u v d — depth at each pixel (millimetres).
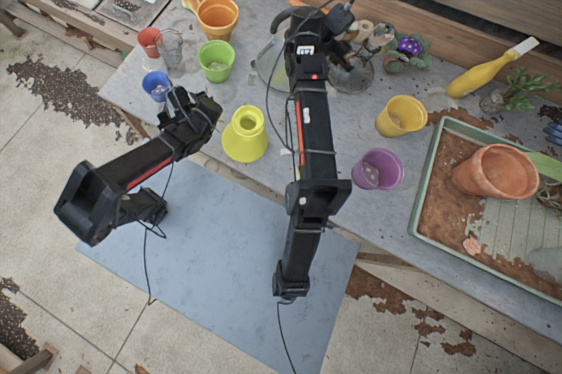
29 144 1814
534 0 772
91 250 774
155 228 795
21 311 1485
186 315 719
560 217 782
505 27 953
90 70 2011
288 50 598
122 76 997
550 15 782
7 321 1467
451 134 910
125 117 1143
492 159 807
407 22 968
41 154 1790
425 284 1352
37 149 1802
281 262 652
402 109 895
